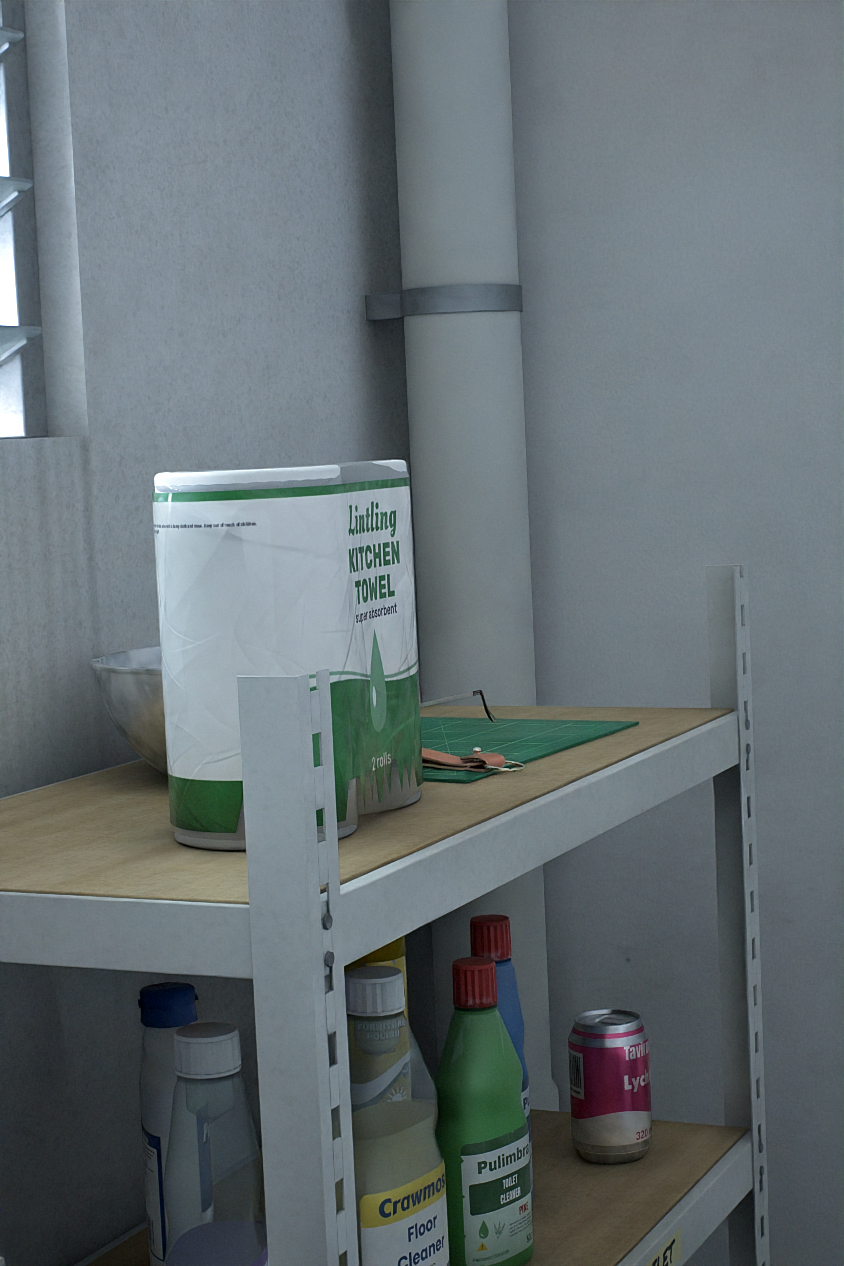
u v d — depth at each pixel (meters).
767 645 2.161
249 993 1.971
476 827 1.406
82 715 1.737
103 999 1.761
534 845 1.472
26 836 1.435
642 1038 1.859
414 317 2.124
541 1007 2.184
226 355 1.940
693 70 2.137
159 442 1.841
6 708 1.647
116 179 1.784
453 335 2.103
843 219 2.092
